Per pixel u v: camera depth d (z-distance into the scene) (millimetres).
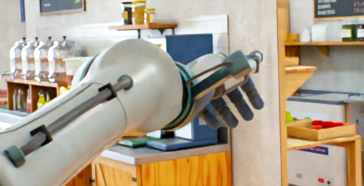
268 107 3678
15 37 7966
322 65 7111
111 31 4953
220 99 793
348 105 5971
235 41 3789
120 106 522
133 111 536
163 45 3656
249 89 780
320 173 6216
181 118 642
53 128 435
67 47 5151
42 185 416
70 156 451
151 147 3822
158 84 575
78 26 5403
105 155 3825
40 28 6049
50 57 5177
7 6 7896
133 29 4589
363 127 5850
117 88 515
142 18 4360
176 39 3667
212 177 3819
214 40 3926
